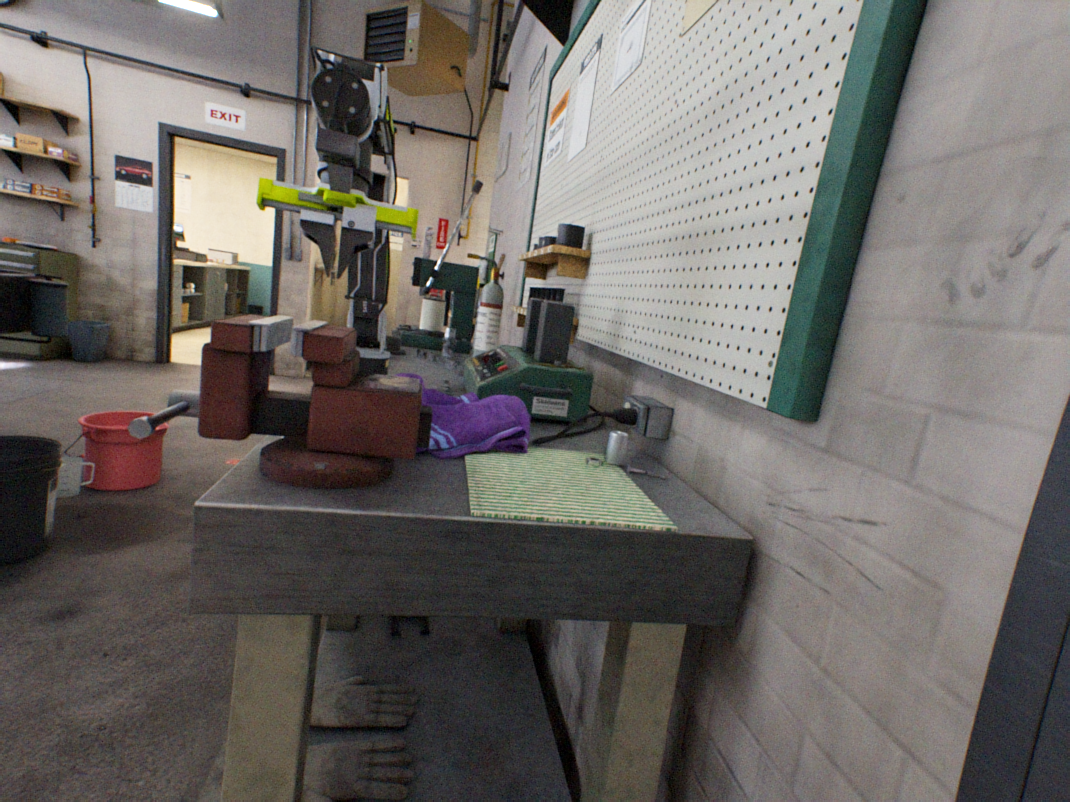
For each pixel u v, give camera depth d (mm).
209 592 571
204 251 9998
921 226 514
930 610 468
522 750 1209
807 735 585
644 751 765
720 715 732
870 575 526
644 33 1215
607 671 791
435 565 610
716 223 820
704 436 836
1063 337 398
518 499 668
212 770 1057
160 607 1883
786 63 700
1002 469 425
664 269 980
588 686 1204
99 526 2348
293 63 5324
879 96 552
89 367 5016
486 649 1518
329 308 7382
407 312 5920
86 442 2657
